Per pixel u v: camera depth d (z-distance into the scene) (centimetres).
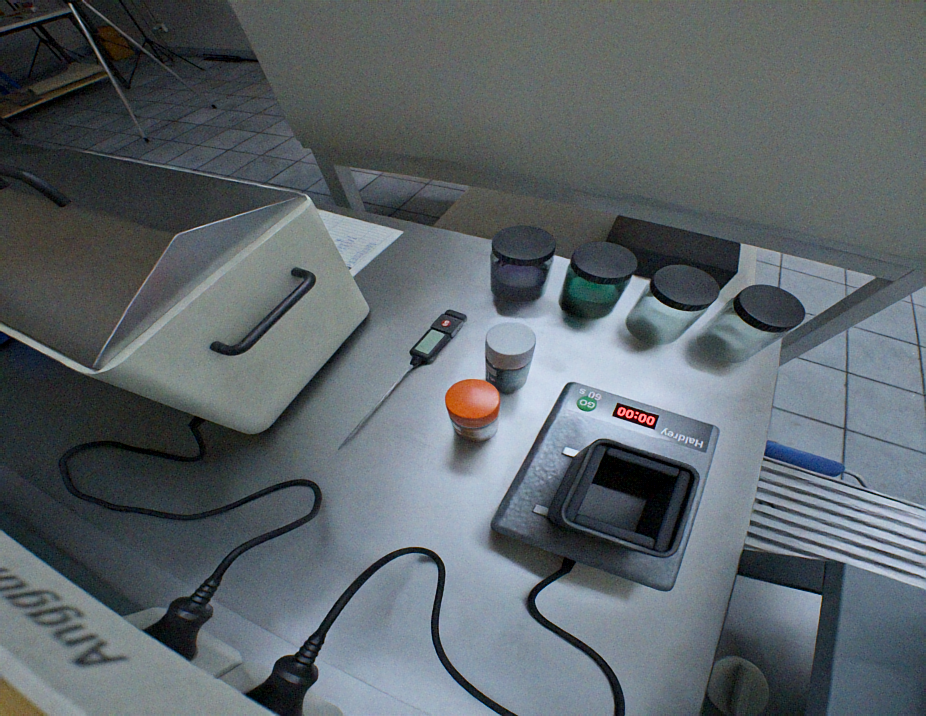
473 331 48.4
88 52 402.3
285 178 219.4
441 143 67.5
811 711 22.3
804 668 41.7
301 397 43.6
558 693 27.9
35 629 7.1
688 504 25.2
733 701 38.5
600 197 69.1
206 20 327.2
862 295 68.6
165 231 23.2
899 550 46.5
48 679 6.1
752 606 45.9
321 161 83.9
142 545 34.5
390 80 58.4
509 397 43.3
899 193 47.5
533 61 49.0
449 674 28.8
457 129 63.6
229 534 35.2
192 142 252.9
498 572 33.3
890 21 33.0
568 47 45.9
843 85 39.3
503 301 51.0
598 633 30.3
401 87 59.0
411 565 33.7
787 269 170.8
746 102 44.8
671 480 27.6
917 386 135.3
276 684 18.7
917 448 121.7
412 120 64.6
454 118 61.7
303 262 33.5
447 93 57.7
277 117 269.6
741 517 35.3
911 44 33.9
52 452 39.9
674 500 25.8
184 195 28.6
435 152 70.0
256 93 299.9
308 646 20.2
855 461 120.1
